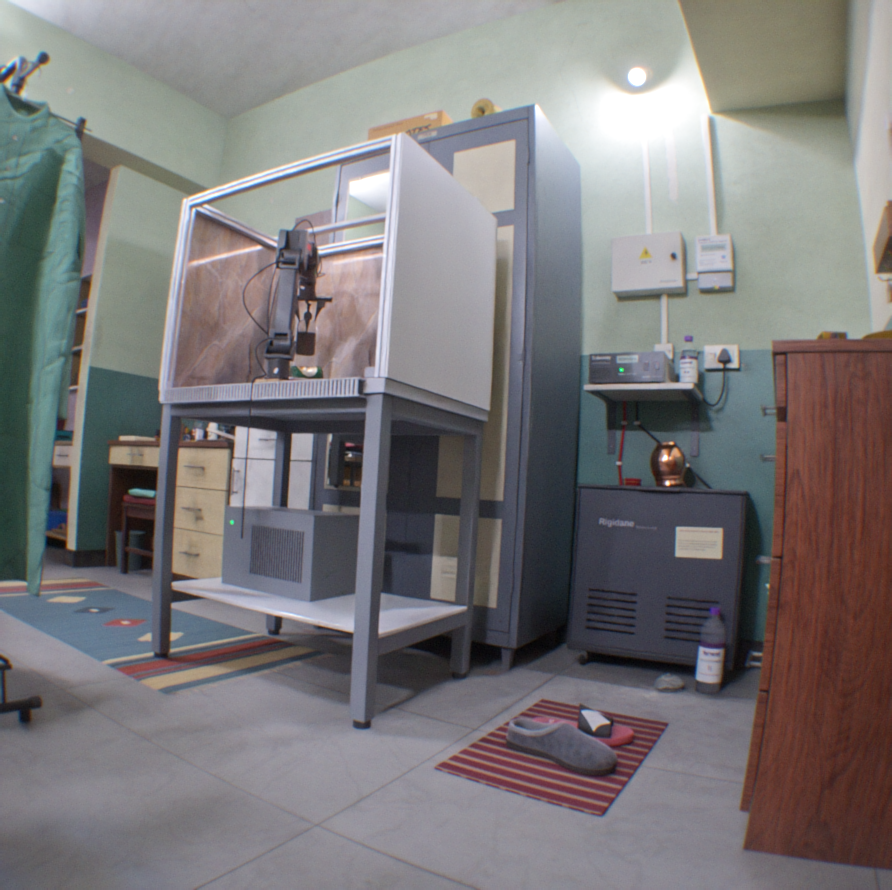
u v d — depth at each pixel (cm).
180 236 192.7
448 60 297.0
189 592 184.7
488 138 219.5
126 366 358.5
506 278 211.5
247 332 222.9
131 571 340.6
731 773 120.3
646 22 241.5
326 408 156.9
